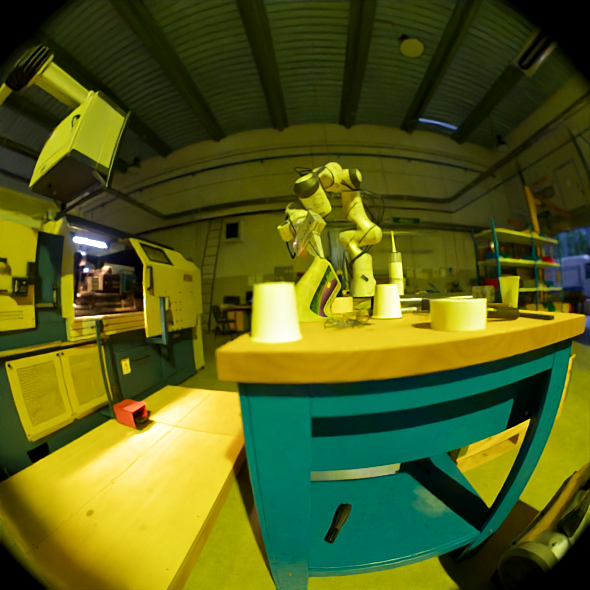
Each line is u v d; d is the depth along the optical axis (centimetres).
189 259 719.8
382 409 27.6
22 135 243.2
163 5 121.4
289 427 28.9
